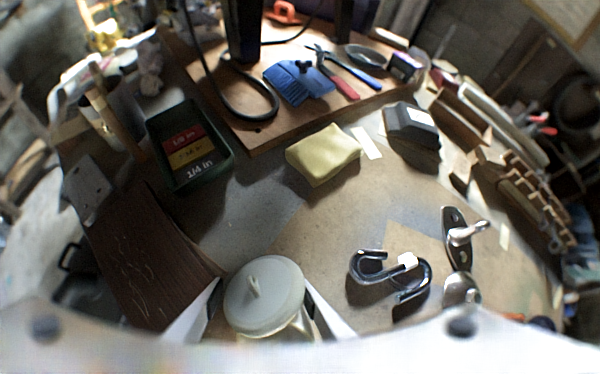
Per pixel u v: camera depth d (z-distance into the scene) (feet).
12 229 2.042
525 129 1.288
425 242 0.733
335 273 0.631
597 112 1.531
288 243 0.658
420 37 3.942
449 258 0.711
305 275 0.615
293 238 0.669
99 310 1.003
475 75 3.730
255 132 0.794
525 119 1.172
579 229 1.240
